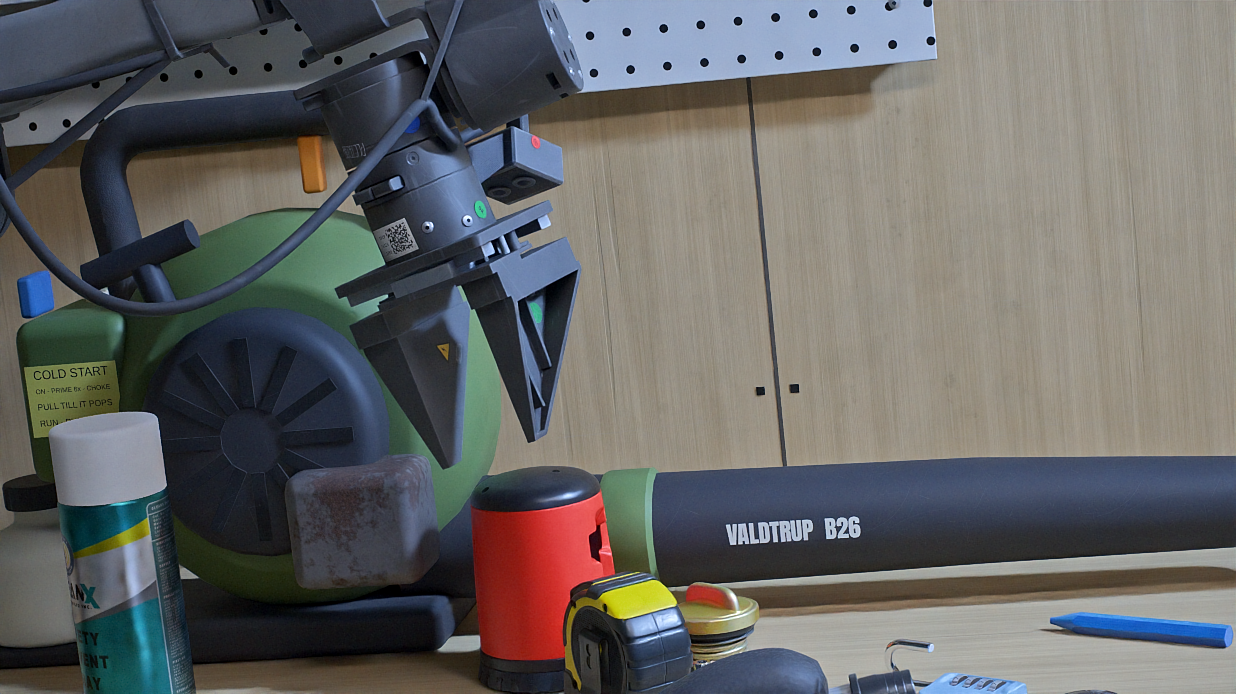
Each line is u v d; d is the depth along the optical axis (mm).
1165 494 1493
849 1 1675
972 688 1325
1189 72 1673
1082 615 1449
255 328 1492
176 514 1524
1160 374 1712
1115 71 1681
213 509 1515
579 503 1442
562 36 1291
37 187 1820
